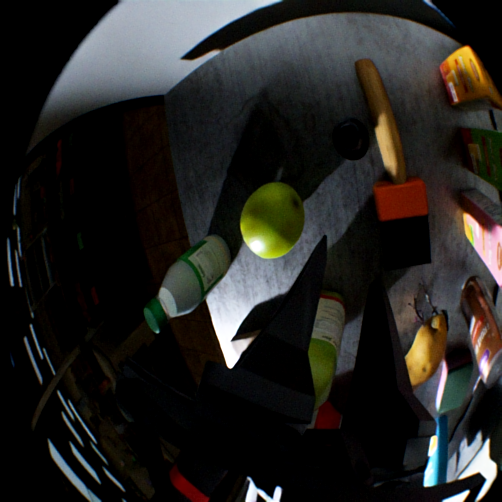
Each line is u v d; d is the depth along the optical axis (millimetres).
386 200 199
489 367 103
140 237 1833
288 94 215
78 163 977
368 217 240
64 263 1300
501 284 91
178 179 322
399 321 271
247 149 264
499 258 91
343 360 333
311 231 276
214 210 319
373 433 89
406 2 70
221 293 377
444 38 67
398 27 108
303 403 53
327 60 178
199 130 275
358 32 142
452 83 94
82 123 185
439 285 226
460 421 268
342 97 194
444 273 217
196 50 238
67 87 61
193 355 2174
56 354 2352
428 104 147
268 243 232
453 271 209
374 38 137
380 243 245
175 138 293
